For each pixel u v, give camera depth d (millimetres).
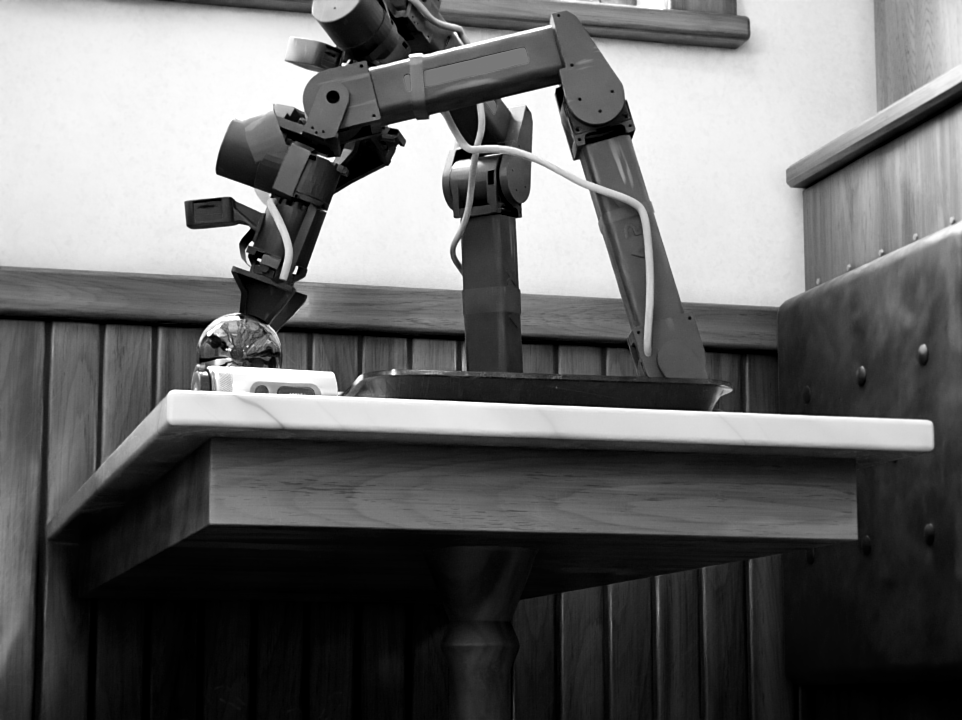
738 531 1711
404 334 2783
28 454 2635
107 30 2745
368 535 1701
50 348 2663
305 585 2348
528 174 2473
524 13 2845
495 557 1807
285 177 2090
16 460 2630
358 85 2103
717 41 2931
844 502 1738
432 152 2830
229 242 2743
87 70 2730
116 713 2614
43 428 2646
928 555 2407
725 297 2904
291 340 2740
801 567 2735
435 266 2808
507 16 2839
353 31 2228
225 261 2738
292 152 2091
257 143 2092
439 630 2731
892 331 2516
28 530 2621
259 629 2674
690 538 1723
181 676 2641
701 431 1651
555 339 2816
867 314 2582
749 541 1751
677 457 1707
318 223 2106
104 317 2670
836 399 2656
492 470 1667
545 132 2875
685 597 2821
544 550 1850
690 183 2917
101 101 2729
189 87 2761
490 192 2435
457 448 1663
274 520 1618
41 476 2636
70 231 2694
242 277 2067
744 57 2966
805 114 2976
